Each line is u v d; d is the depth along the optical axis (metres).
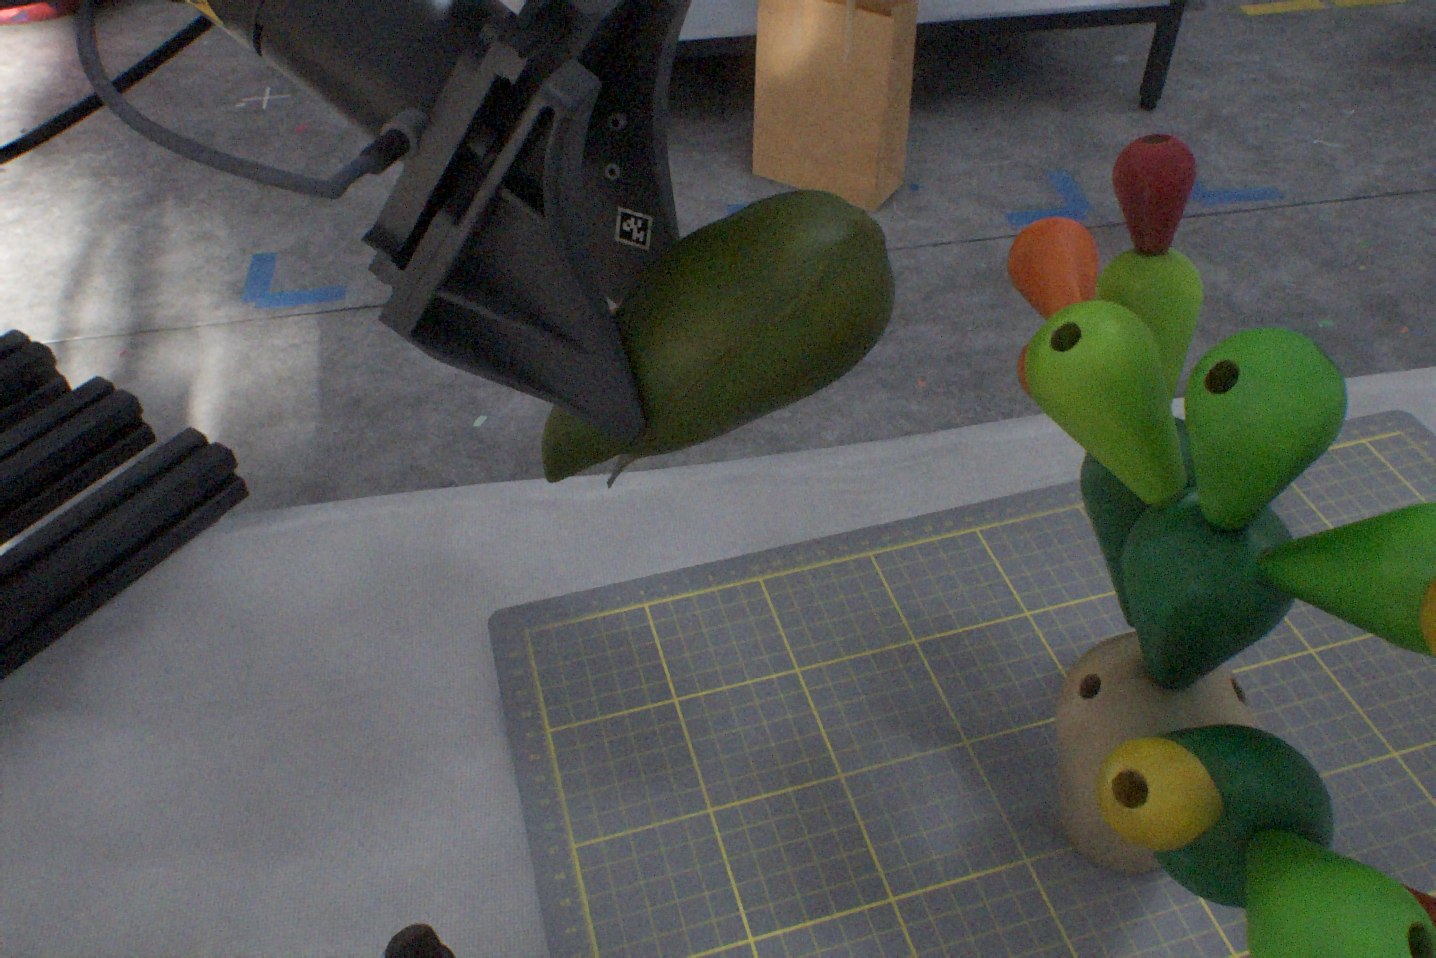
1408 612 0.254
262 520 0.535
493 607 0.498
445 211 0.325
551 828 0.421
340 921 0.401
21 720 0.460
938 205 2.179
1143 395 0.304
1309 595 0.283
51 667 0.478
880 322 0.349
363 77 0.333
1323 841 0.282
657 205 0.397
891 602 0.494
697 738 0.447
